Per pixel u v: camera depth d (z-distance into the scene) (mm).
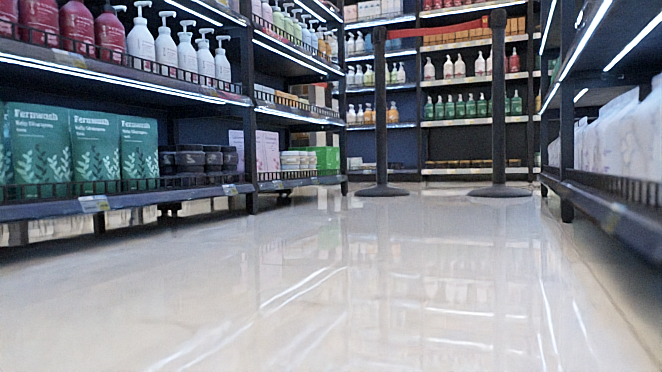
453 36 3890
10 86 1192
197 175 1402
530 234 1088
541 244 957
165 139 1760
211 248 996
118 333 495
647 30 829
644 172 615
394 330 484
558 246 931
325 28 2394
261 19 1800
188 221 1506
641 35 862
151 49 1250
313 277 719
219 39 1587
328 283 681
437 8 3918
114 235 1227
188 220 1535
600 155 899
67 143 1015
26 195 921
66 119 1018
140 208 2041
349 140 4638
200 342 464
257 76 2396
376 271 750
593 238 1015
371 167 4208
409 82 4002
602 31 854
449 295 606
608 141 870
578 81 1242
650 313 521
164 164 1425
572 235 1061
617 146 862
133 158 1179
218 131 2076
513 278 687
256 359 420
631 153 671
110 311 572
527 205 1781
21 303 617
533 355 416
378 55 2488
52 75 1135
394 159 4471
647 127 595
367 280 693
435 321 509
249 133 1628
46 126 973
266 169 1831
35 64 994
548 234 1082
